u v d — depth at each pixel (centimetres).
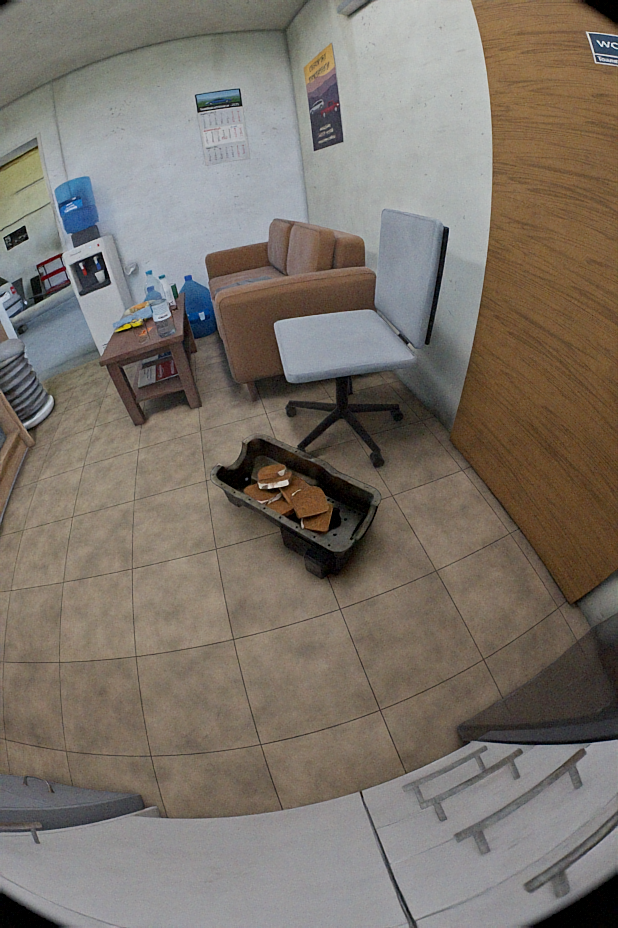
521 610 78.5
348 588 94.3
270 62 115.8
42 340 332.2
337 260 135.7
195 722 66.9
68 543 113.1
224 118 144.8
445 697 65.8
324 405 141.4
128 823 29.6
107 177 150.2
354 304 139.5
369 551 102.5
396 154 95.4
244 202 196.1
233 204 195.1
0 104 58.9
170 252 206.5
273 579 99.0
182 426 159.2
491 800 17.8
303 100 134.8
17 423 151.8
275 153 173.8
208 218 197.4
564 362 64.9
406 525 107.6
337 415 135.8
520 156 46.8
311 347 105.9
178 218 190.6
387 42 52.4
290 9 64.2
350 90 92.6
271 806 48.4
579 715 20.8
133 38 63.7
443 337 121.1
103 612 91.9
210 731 65.1
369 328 113.8
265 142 165.9
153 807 44.5
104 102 105.8
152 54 87.4
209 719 67.8
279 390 172.2
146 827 28.9
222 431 153.0
